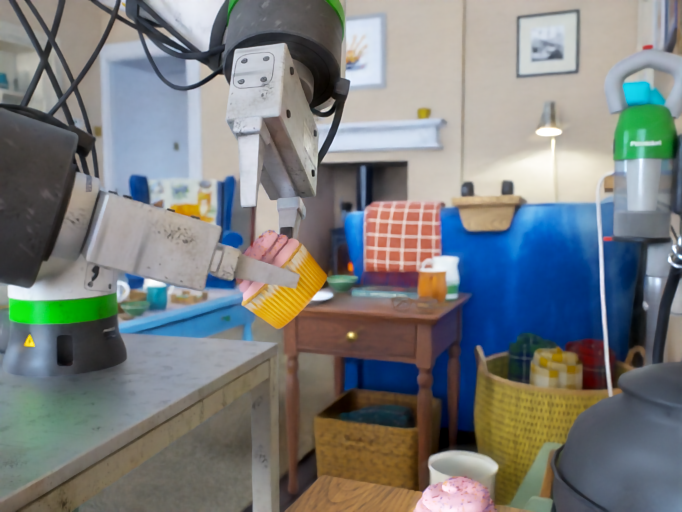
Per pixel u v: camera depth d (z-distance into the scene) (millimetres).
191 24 728
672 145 1023
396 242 2223
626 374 391
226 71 547
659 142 1009
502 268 2158
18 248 355
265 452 988
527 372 1894
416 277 2265
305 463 2182
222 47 686
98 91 5808
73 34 5517
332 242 5110
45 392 743
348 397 2238
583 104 4287
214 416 2615
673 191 1052
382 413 2060
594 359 1825
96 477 584
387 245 2231
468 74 4551
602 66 4226
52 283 810
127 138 6149
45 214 354
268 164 503
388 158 4723
